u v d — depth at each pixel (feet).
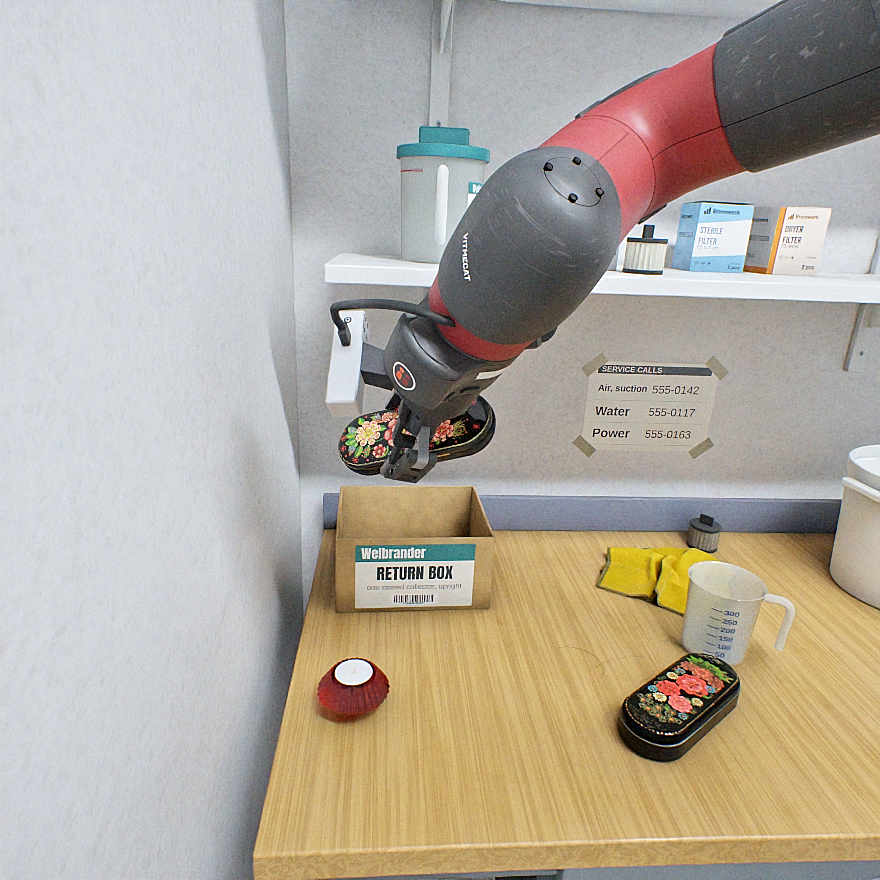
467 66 2.743
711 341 3.235
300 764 1.901
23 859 0.824
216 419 1.682
